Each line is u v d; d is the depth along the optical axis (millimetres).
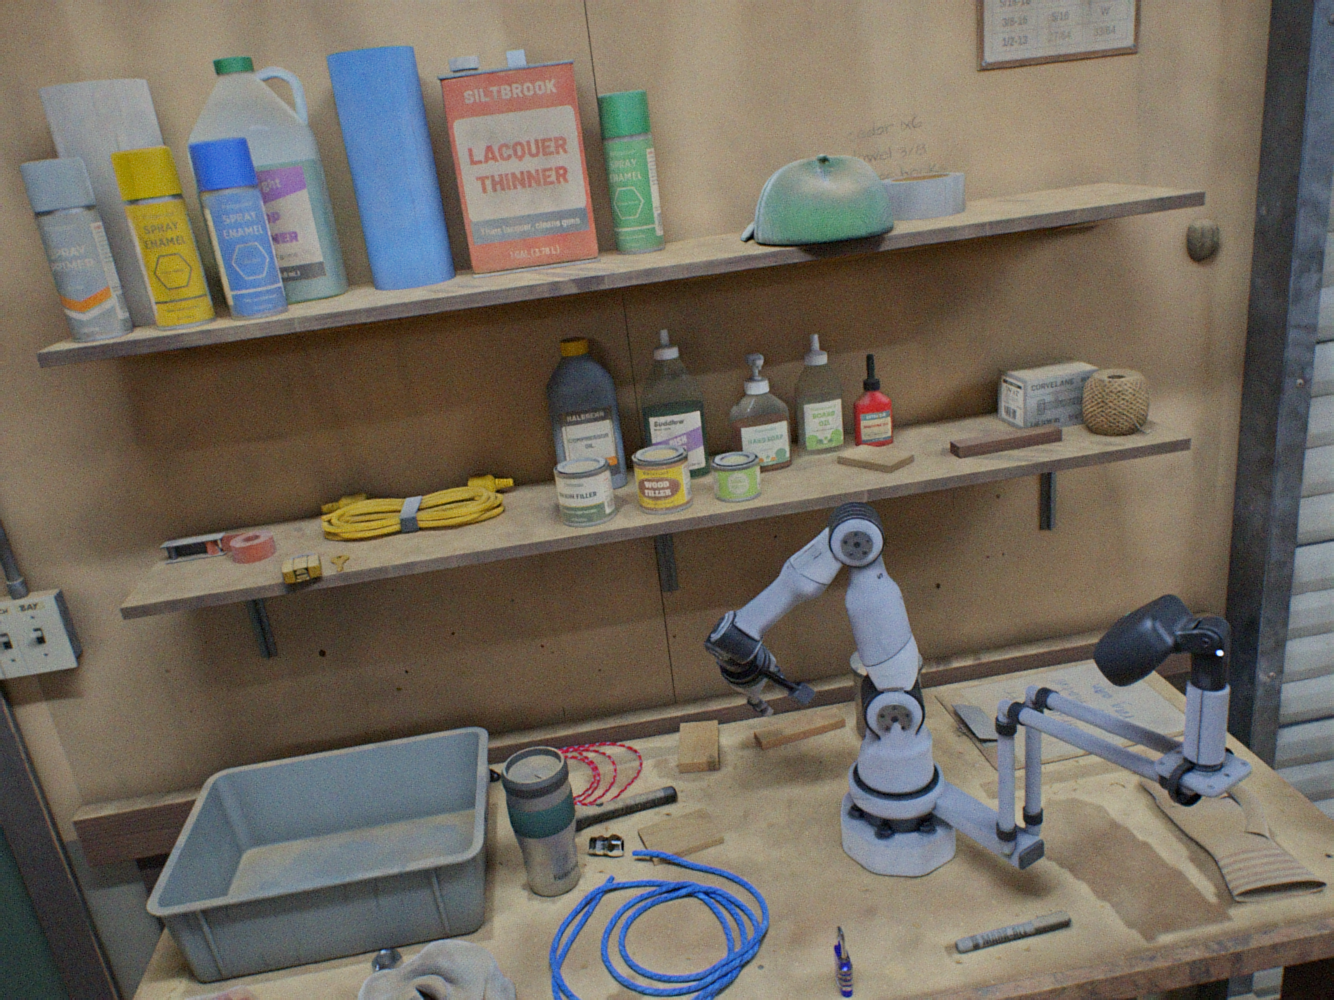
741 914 1279
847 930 1234
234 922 1240
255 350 1436
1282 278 1520
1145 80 1472
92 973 1708
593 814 1466
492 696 1657
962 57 1430
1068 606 1740
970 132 1465
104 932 1707
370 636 1597
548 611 1621
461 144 1274
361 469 1510
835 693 1693
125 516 1488
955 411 1600
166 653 1563
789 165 1266
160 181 1160
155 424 1452
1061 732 1053
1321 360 1593
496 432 1518
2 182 1329
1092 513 1689
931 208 1350
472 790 1528
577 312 1476
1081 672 1691
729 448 1572
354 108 1245
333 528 1398
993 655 1722
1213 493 1705
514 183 1296
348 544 1396
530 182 1297
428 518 1400
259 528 1502
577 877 1362
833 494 1357
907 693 1260
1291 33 1429
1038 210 1300
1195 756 917
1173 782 918
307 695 1615
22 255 1359
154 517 1494
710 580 1640
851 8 1391
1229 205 1549
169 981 1287
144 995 1270
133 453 1461
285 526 1496
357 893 1248
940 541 1670
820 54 1405
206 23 1300
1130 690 1626
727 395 1545
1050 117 1472
